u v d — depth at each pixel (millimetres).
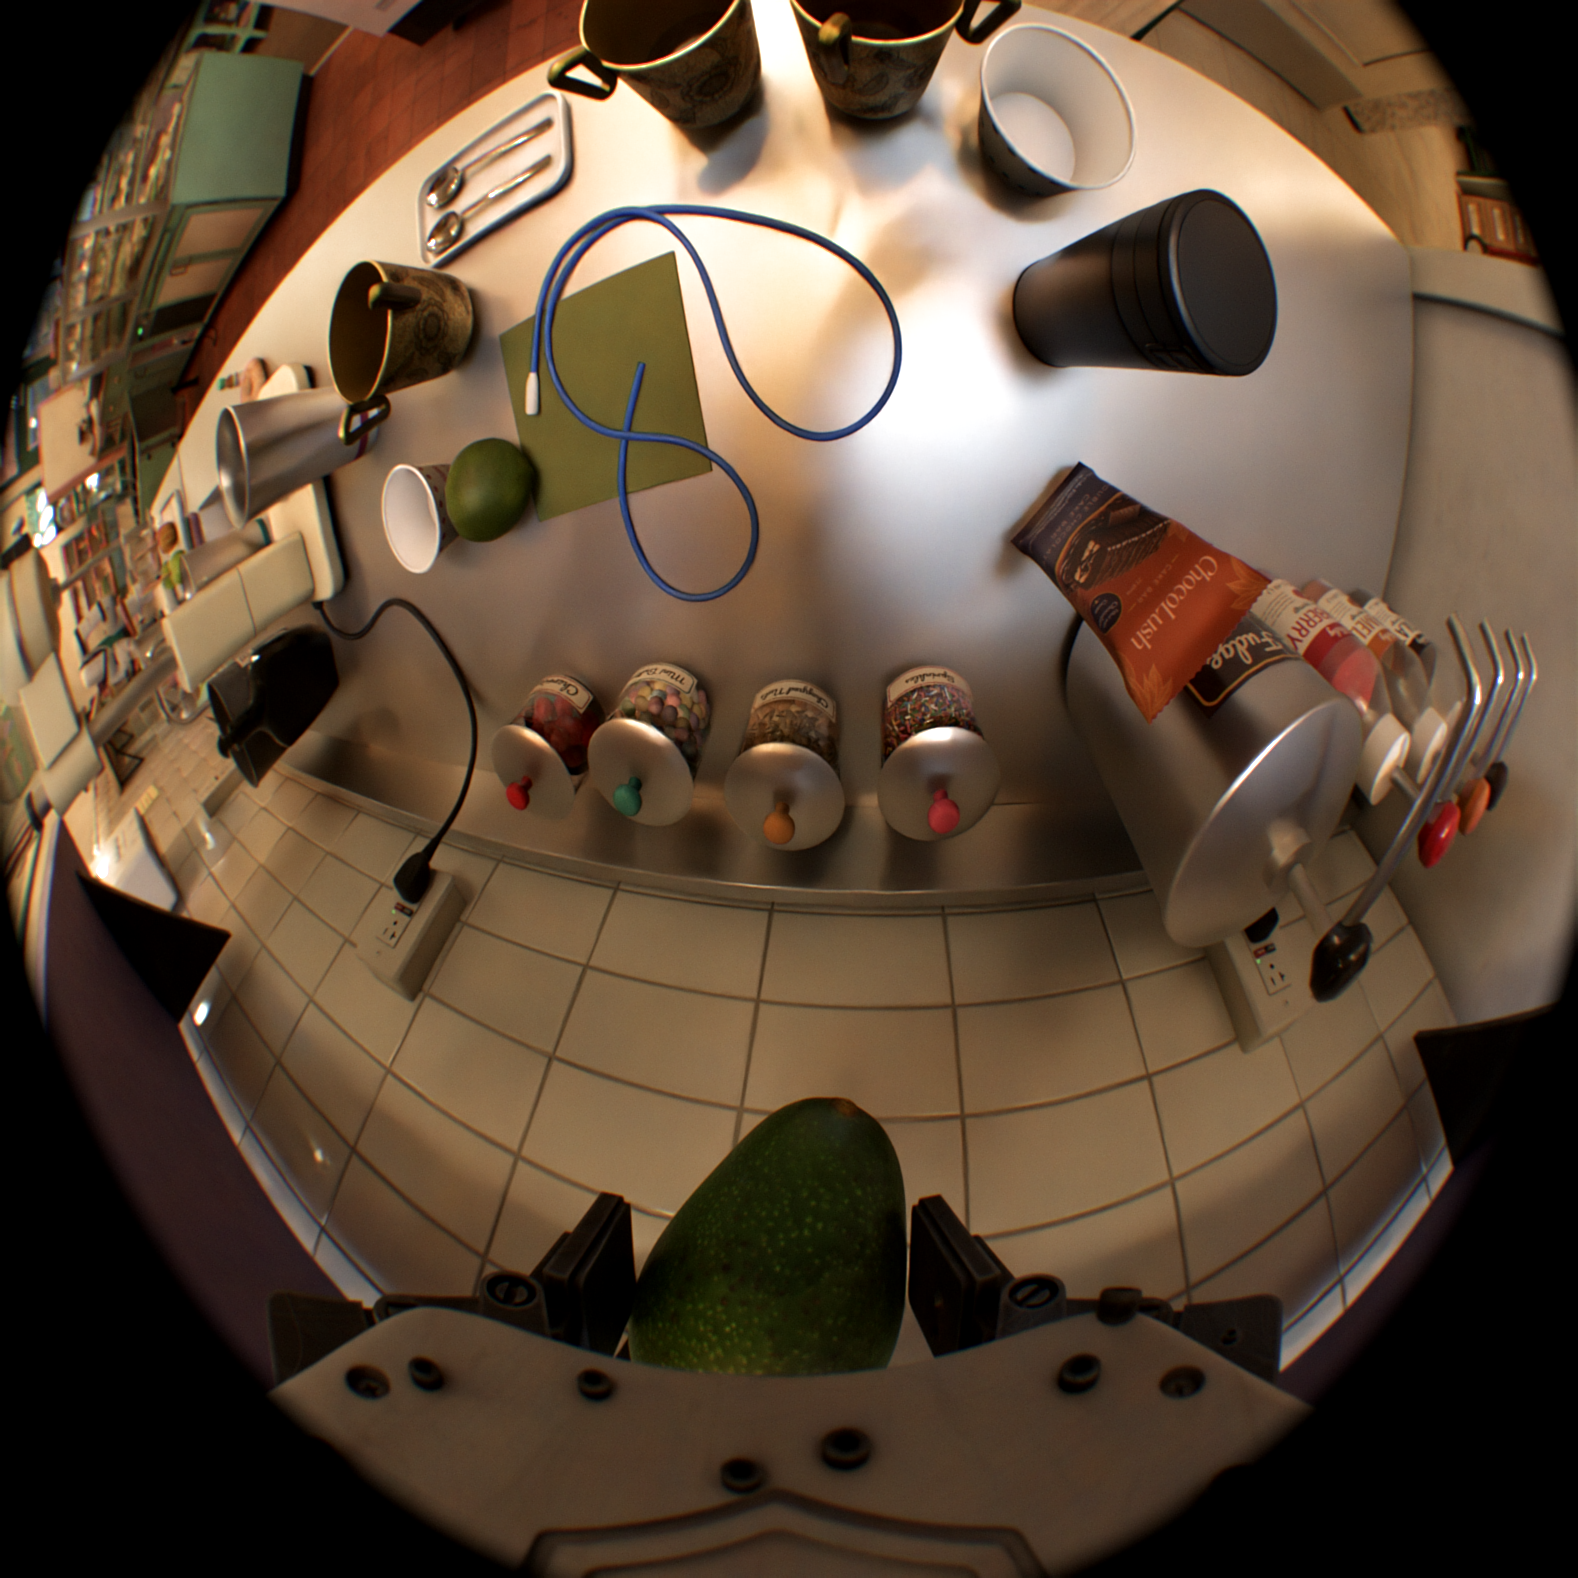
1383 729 142
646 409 312
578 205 250
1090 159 185
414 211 238
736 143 230
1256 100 416
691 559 360
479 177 230
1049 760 401
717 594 364
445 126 204
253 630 284
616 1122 240
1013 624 353
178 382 945
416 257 259
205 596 211
